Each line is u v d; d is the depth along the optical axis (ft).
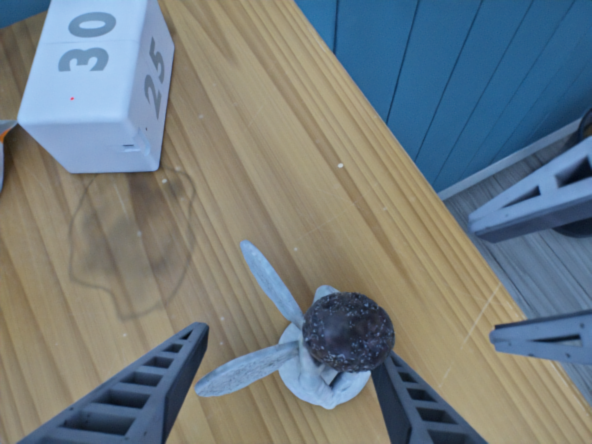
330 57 0.861
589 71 2.980
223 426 0.614
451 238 0.706
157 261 0.713
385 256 0.700
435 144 2.735
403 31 1.613
